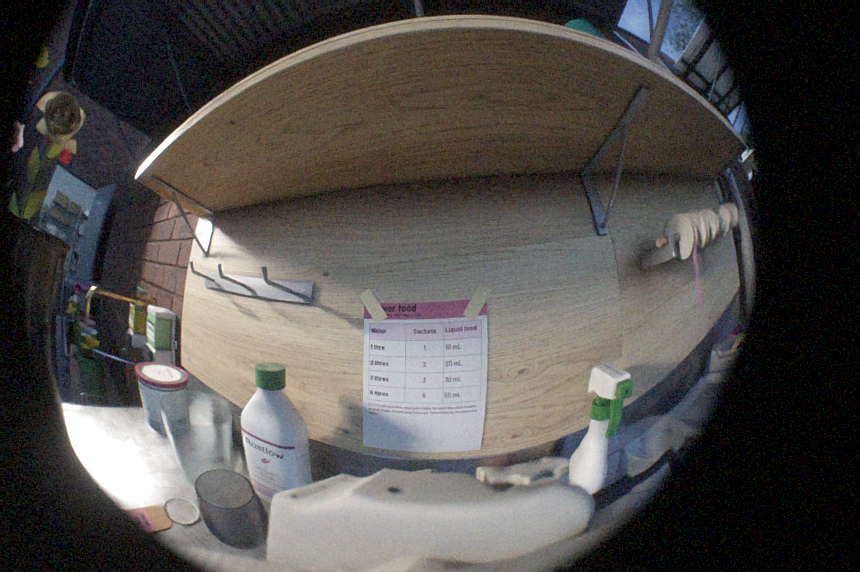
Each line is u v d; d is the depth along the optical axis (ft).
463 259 0.861
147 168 0.757
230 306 1.053
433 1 2.309
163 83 2.782
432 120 0.671
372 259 0.959
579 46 0.296
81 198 5.286
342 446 0.648
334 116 0.660
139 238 2.095
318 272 0.998
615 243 0.654
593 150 0.654
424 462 0.565
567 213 0.792
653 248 0.537
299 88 0.543
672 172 0.527
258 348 0.918
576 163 0.766
